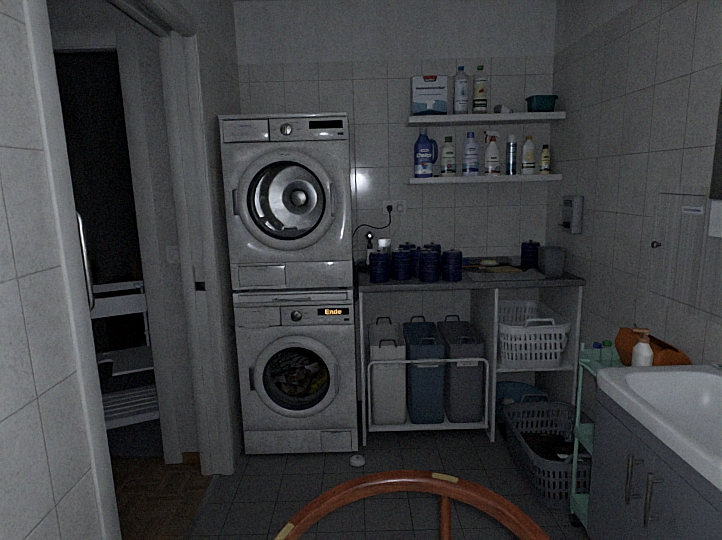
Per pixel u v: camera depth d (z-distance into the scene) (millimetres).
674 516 1071
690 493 1016
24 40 953
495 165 2681
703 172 1561
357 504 2099
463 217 2872
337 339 2361
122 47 2066
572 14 2459
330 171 2206
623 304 2058
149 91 2111
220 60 2353
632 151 1959
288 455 2493
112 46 2074
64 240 1047
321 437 2460
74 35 2056
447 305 2976
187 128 2038
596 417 1417
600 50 2190
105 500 1183
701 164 1569
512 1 2646
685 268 1657
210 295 2166
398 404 2561
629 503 1252
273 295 2305
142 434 2747
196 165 2056
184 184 2077
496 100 2745
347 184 2217
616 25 2052
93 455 1138
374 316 2988
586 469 1968
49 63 1013
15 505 894
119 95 4277
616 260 2104
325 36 2676
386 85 2727
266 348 2334
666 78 1733
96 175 3862
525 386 2968
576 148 2456
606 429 1361
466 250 2911
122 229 4264
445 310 2982
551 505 2026
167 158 2167
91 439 1130
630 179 1979
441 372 2526
